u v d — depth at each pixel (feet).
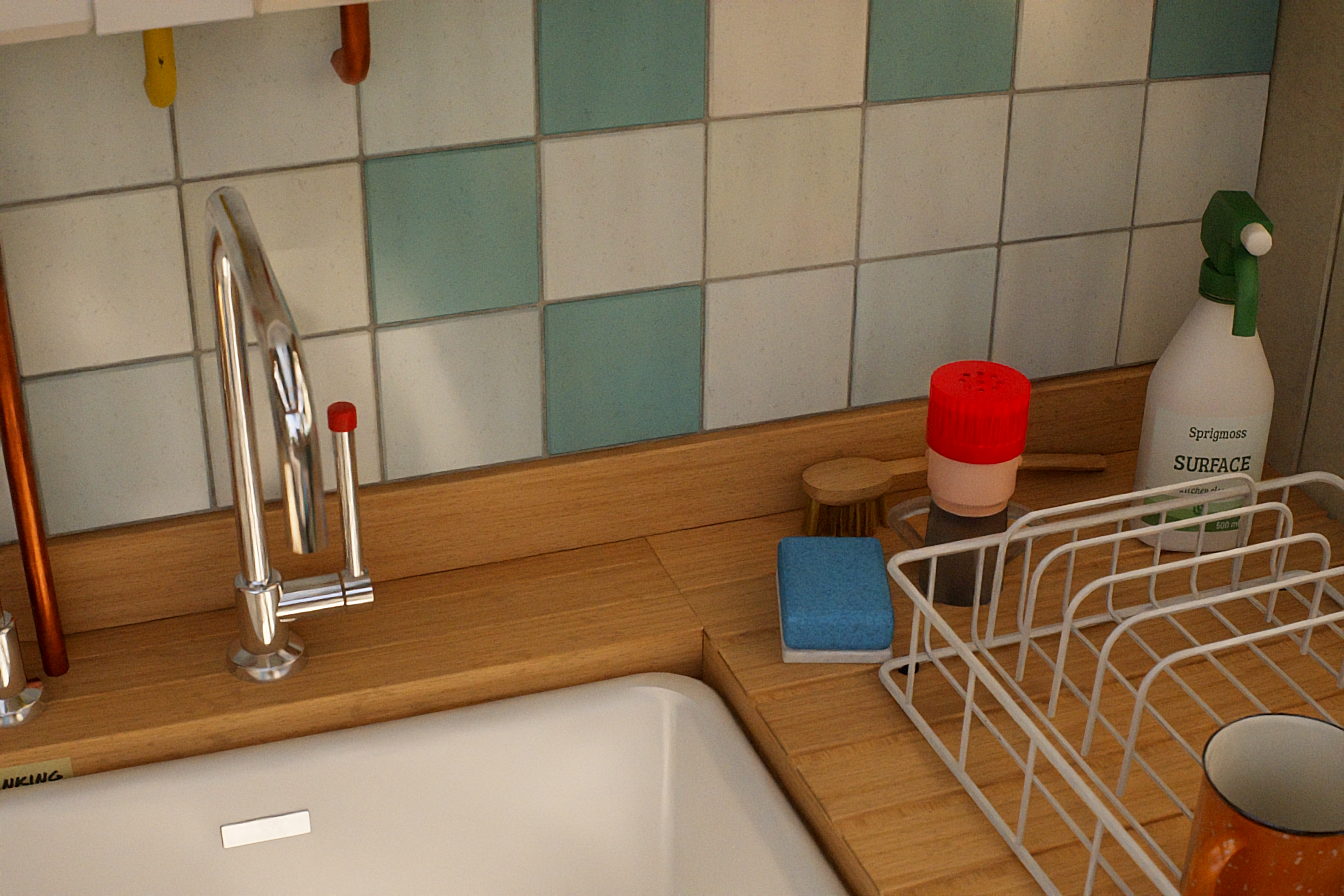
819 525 3.756
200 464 3.413
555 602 3.570
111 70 3.029
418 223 3.340
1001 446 3.374
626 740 3.424
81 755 3.176
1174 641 3.434
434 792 3.335
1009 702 2.837
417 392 3.497
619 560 3.707
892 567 3.194
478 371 3.519
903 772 3.094
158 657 3.394
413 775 3.302
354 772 3.257
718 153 3.475
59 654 3.320
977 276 3.792
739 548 3.747
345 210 3.282
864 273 3.700
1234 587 3.509
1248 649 3.423
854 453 3.859
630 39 3.312
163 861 3.211
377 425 3.513
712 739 3.279
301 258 3.296
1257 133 3.865
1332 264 3.746
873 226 3.658
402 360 3.456
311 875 3.331
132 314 3.237
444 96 3.248
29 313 3.171
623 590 3.608
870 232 3.662
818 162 3.553
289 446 2.295
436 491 3.575
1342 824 2.695
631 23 3.298
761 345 3.696
